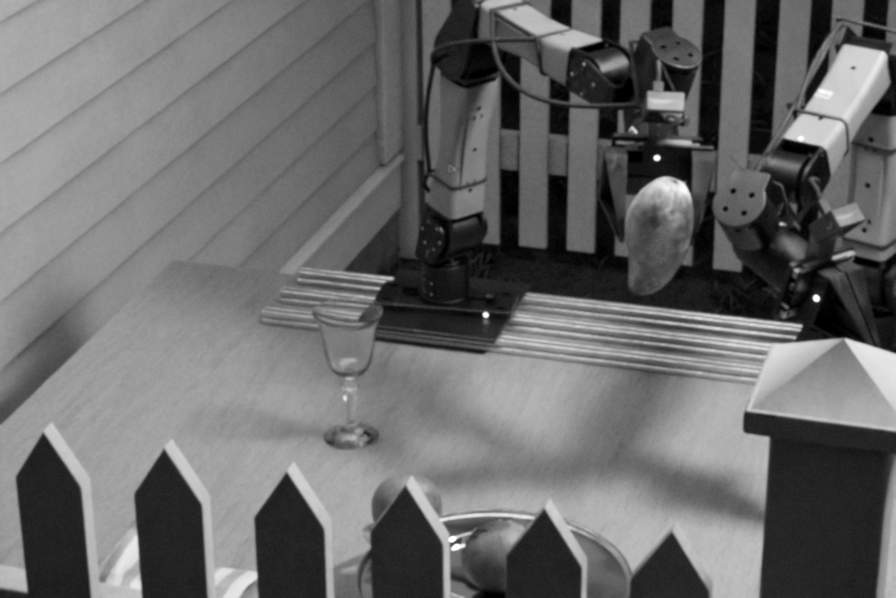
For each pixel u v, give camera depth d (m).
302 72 4.254
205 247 3.891
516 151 4.806
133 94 3.512
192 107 3.752
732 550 2.357
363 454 2.565
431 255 2.832
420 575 1.746
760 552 2.353
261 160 4.098
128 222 3.554
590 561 2.226
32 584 1.878
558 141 4.764
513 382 2.739
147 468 2.537
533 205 4.827
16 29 3.106
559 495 2.472
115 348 2.839
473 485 2.494
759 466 2.532
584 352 2.780
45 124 3.218
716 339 2.808
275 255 4.230
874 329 2.305
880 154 2.589
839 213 2.279
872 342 2.298
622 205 2.351
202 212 3.851
